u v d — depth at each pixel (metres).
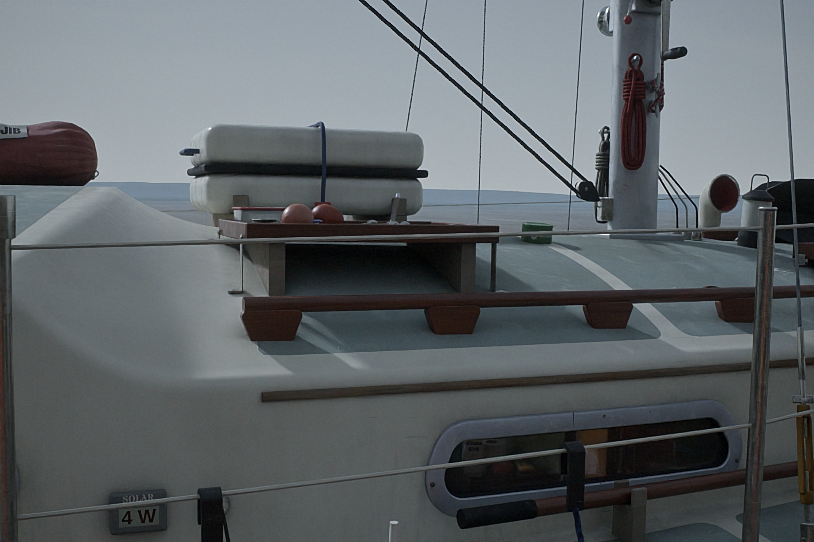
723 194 3.353
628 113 2.650
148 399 1.447
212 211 2.467
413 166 2.618
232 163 2.456
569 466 1.219
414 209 2.626
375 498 1.568
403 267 2.035
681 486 1.712
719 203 3.369
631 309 1.900
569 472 1.220
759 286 1.332
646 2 2.651
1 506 0.959
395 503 1.581
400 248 2.192
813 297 2.256
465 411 1.642
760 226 1.328
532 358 1.727
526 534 1.667
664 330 1.924
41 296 1.449
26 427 1.384
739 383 1.884
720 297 2.000
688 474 1.804
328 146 2.521
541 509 1.582
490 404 1.661
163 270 1.762
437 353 1.685
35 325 1.400
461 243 1.911
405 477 1.591
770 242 1.322
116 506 1.014
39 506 1.381
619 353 1.801
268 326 1.623
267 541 1.495
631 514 1.650
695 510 1.809
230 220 1.966
